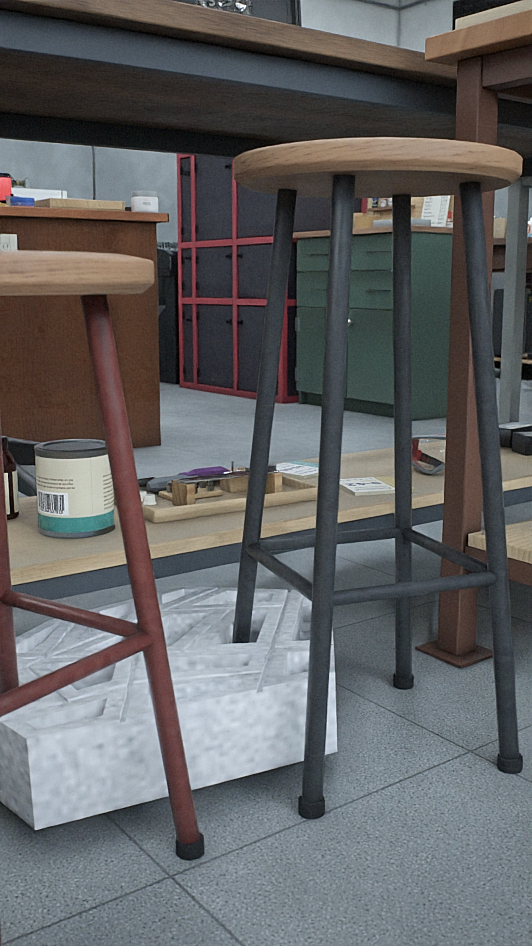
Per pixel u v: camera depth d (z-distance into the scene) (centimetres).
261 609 125.6
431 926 78.0
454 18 608.0
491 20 113.2
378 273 375.4
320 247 402.1
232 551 133.3
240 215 441.1
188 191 474.7
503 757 103.3
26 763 86.9
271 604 127.8
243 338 450.7
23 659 108.7
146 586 81.8
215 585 169.0
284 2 178.1
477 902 81.1
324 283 402.8
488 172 88.4
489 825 93.0
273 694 97.6
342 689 125.2
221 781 95.9
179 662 107.6
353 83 128.0
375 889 83.0
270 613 123.5
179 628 125.1
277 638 113.0
